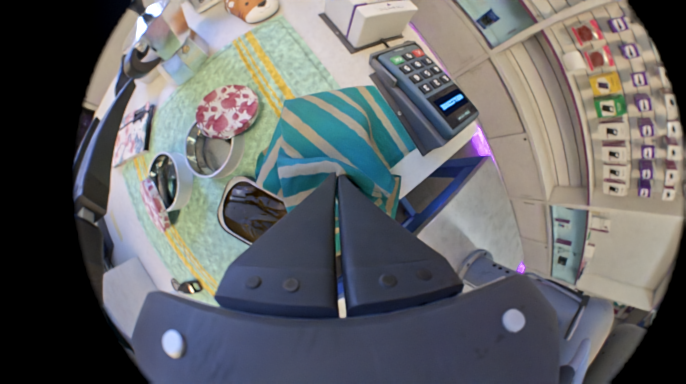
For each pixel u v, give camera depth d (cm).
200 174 14.4
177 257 13.8
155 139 12.0
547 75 67.5
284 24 17.9
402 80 20.6
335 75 21.6
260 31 16.8
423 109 21.1
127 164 8.8
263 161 16.5
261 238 5.2
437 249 28.6
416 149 25.8
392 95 23.3
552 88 69.9
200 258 15.5
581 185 81.6
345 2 14.9
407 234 6.6
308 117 16.6
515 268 39.2
